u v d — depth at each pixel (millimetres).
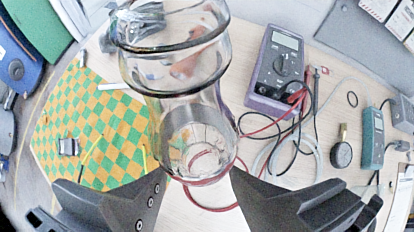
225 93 257
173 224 133
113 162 172
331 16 245
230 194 169
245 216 63
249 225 56
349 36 253
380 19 158
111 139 193
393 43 184
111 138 193
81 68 258
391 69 229
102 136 189
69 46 1390
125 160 179
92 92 232
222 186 175
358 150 195
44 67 1167
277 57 253
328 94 266
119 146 189
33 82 862
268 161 185
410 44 132
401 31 136
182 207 152
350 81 289
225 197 166
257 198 56
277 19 329
